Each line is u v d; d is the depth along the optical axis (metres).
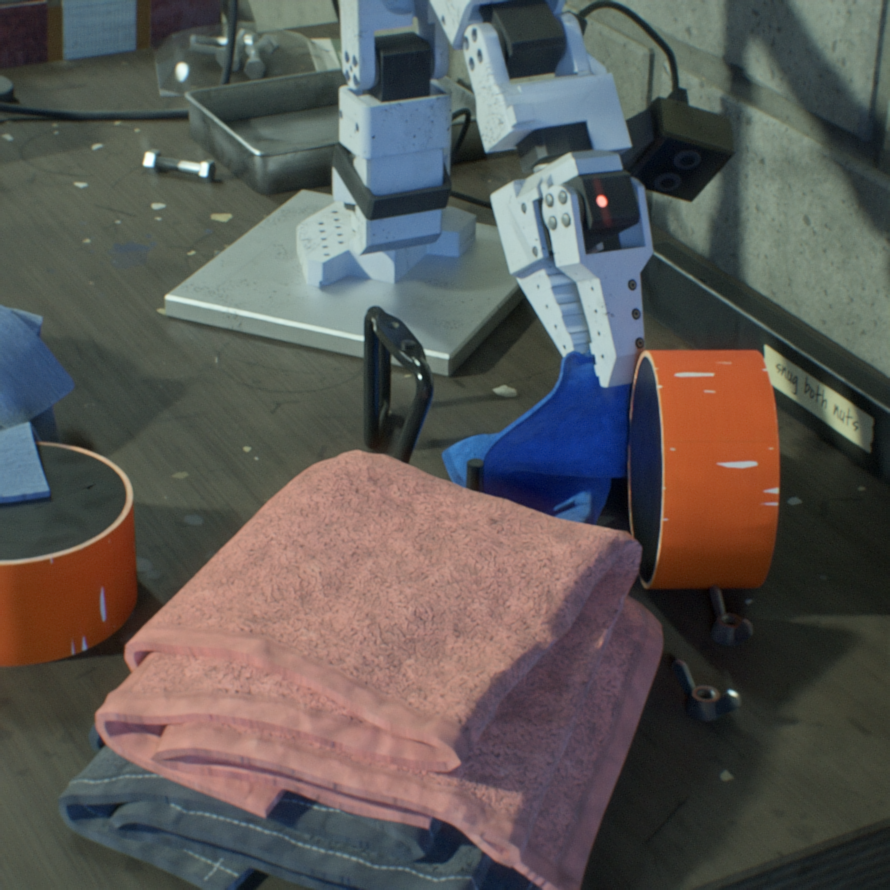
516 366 1.143
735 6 1.205
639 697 0.852
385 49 1.117
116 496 0.917
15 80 1.510
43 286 1.215
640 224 0.981
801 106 1.170
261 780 0.772
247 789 0.772
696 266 1.254
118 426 1.074
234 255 1.227
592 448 1.008
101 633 0.907
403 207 1.152
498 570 0.846
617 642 0.865
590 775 0.813
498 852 0.755
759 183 1.219
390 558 0.848
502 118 0.979
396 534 0.863
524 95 0.981
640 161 1.029
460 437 1.073
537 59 0.997
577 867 0.779
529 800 0.763
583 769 0.812
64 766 0.834
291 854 0.764
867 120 1.126
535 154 0.986
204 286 1.189
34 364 1.049
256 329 1.163
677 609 0.942
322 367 1.136
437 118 1.141
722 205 1.256
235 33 1.428
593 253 1.011
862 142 1.139
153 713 0.784
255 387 1.114
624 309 0.972
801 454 1.067
